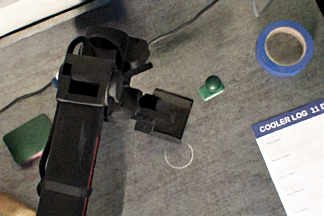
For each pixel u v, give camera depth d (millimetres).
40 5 1012
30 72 1134
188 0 1161
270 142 1097
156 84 1126
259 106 1114
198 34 1146
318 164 1087
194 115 1112
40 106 1120
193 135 1104
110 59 711
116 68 735
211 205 1077
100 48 757
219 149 1098
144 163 1095
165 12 1156
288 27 1120
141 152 1099
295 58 1133
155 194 1082
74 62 694
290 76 1126
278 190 1078
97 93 691
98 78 686
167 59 1136
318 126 1102
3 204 1010
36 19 1059
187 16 1154
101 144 1103
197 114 1113
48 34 1086
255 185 1083
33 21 1061
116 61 772
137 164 1094
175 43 1143
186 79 1127
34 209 1028
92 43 769
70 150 666
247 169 1090
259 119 1109
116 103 791
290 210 1071
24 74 1134
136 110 857
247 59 1134
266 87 1122
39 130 1078
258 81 1125
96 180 1089
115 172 1092
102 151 1100
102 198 1082
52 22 1060
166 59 1136
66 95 681
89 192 675
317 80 1123
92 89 689
